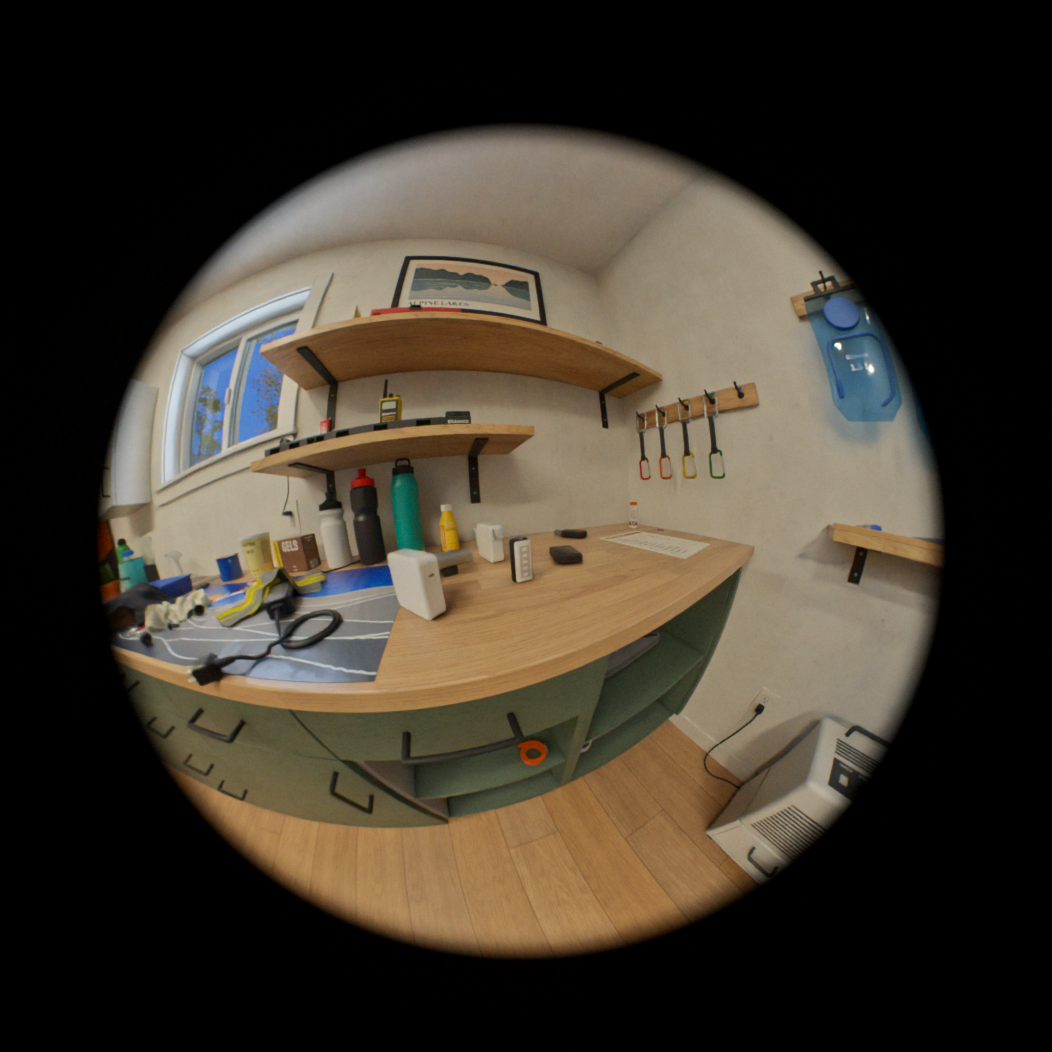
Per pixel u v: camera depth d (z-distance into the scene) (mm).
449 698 138
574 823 297
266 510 399
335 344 260
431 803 257
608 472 820
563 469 747
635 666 546
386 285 340
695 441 527
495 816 339
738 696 377
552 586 310
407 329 307
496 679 149
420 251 311
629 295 487
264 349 145
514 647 181
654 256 270
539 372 599
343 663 136
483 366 541
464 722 179
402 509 468
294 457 275
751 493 384
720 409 395
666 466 669
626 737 545
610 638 186
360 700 112
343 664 135
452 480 626
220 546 312
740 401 327
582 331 647
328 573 383
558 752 361
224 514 309
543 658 164
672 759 442
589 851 187
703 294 244
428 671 147
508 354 486
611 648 191
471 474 637
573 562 413
